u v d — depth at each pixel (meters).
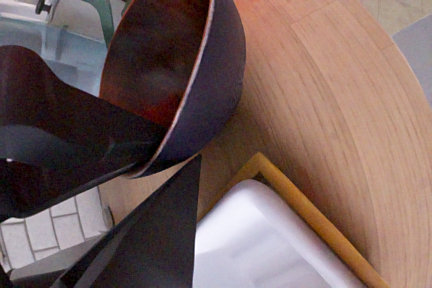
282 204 0.054
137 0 0.076
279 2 0.093
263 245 0.074
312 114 0.085
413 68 0.144
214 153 0.125
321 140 0.082
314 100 0.084
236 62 0.051
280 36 0.094
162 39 0.108
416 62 0.139
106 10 0.087
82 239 0.274
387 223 0.056
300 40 0.087
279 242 0.070
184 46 0.112
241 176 0.071
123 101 0.112
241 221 0.072
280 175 0.061
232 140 0.116
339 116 0.076
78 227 0.280
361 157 0.069
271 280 0.070
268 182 0.064
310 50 0.084
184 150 0.054
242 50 0.054
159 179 0.171
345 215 0.072
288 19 0.090
